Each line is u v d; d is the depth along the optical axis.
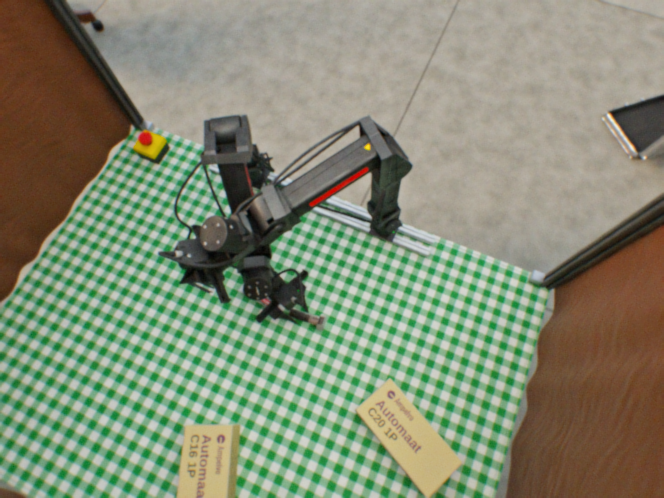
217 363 1.078
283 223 0.772
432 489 0.895
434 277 1.153
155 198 1.254
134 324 1.117
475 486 0.970
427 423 0.942
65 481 0.985
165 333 1.107
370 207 1.046
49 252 1.196
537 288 1.138
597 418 0.727
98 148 1.257
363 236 1.200
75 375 1.072
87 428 1.026
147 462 0.997
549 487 0.781
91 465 0.997
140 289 1.152
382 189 0.881
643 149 2.206
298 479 0.980
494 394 1.041
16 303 1.143
